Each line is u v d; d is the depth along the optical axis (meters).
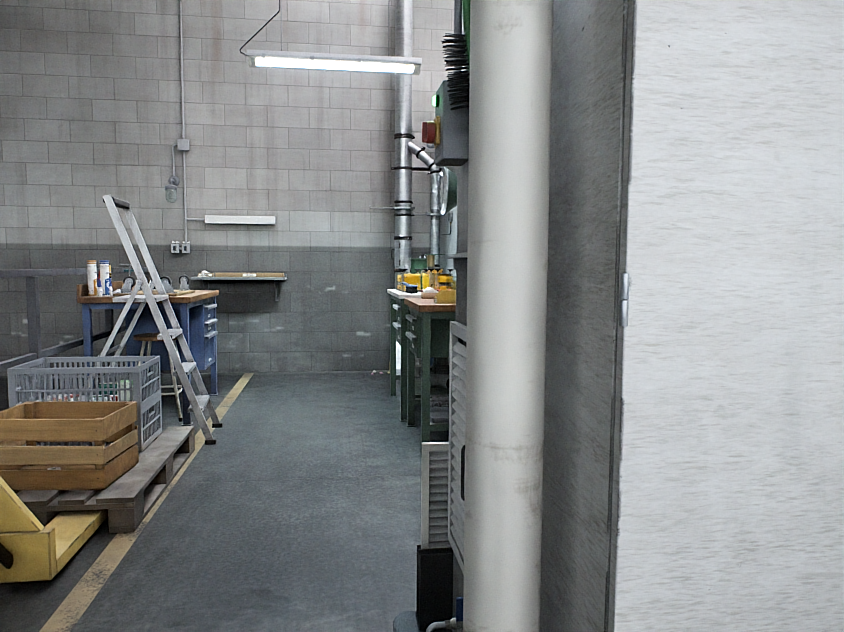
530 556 0.920
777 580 0.812
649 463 0.776
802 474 0.804
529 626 0.929
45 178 6.222
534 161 0.869
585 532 0.871
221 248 6.492
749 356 0.782
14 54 6.097
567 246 0.932
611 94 0.783
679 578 0.794
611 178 0.785
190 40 6.293
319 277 6.645
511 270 0.875
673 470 0.781
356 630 1.977
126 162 6.307
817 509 0.811
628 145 0.744
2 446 2.719
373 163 6.622
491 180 0.872
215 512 2.904
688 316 0.767
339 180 6.591
